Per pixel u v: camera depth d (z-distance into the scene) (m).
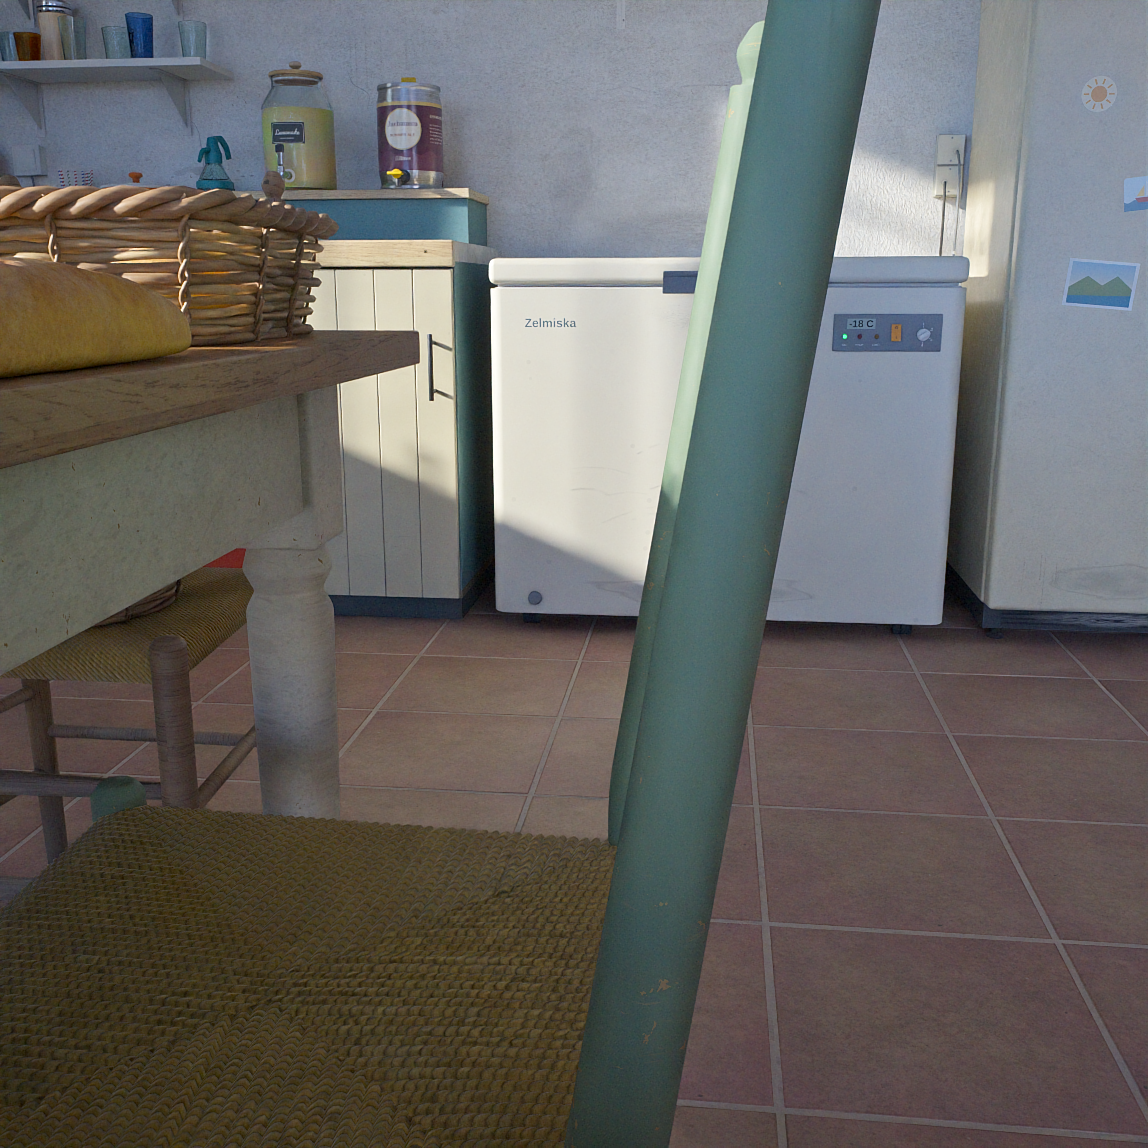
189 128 3.245
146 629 1.252
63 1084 0.541
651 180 3.142
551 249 3.213
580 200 3.175
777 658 2.631
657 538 0.714
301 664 0.952
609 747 2.122
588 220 3.184
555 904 0.688
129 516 0.640
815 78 0.319
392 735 2.181
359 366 0.833
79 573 0.590
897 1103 1.195
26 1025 0.577
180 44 3.207
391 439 2.798
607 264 2.617
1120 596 2.615
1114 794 1.923
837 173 0.329
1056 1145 1.137
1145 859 1.705
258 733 0.978
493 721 2.250
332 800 0.998
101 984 0.612
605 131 3.128
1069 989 1.389
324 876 0.726
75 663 1.178
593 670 2.550
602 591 2.793
